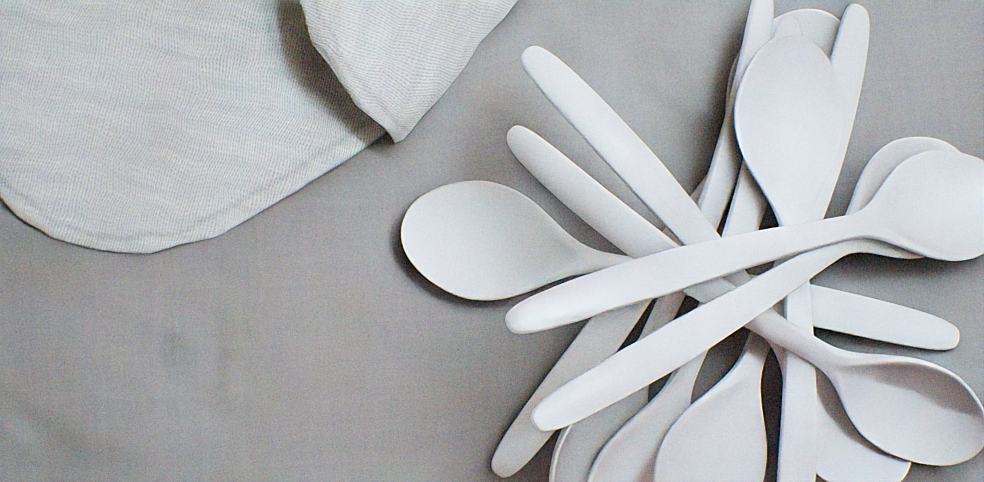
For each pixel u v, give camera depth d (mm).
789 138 590
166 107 609
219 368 605
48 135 609
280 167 608
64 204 607
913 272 608
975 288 608
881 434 596
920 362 580
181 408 604
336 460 602
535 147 563
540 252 602
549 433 590
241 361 605
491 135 611
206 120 609
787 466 585
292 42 610
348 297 607
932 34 614
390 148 611
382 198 610
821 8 615
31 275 607
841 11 615
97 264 608
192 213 607
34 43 610
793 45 584
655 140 611
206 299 607
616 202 564
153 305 607
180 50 611
